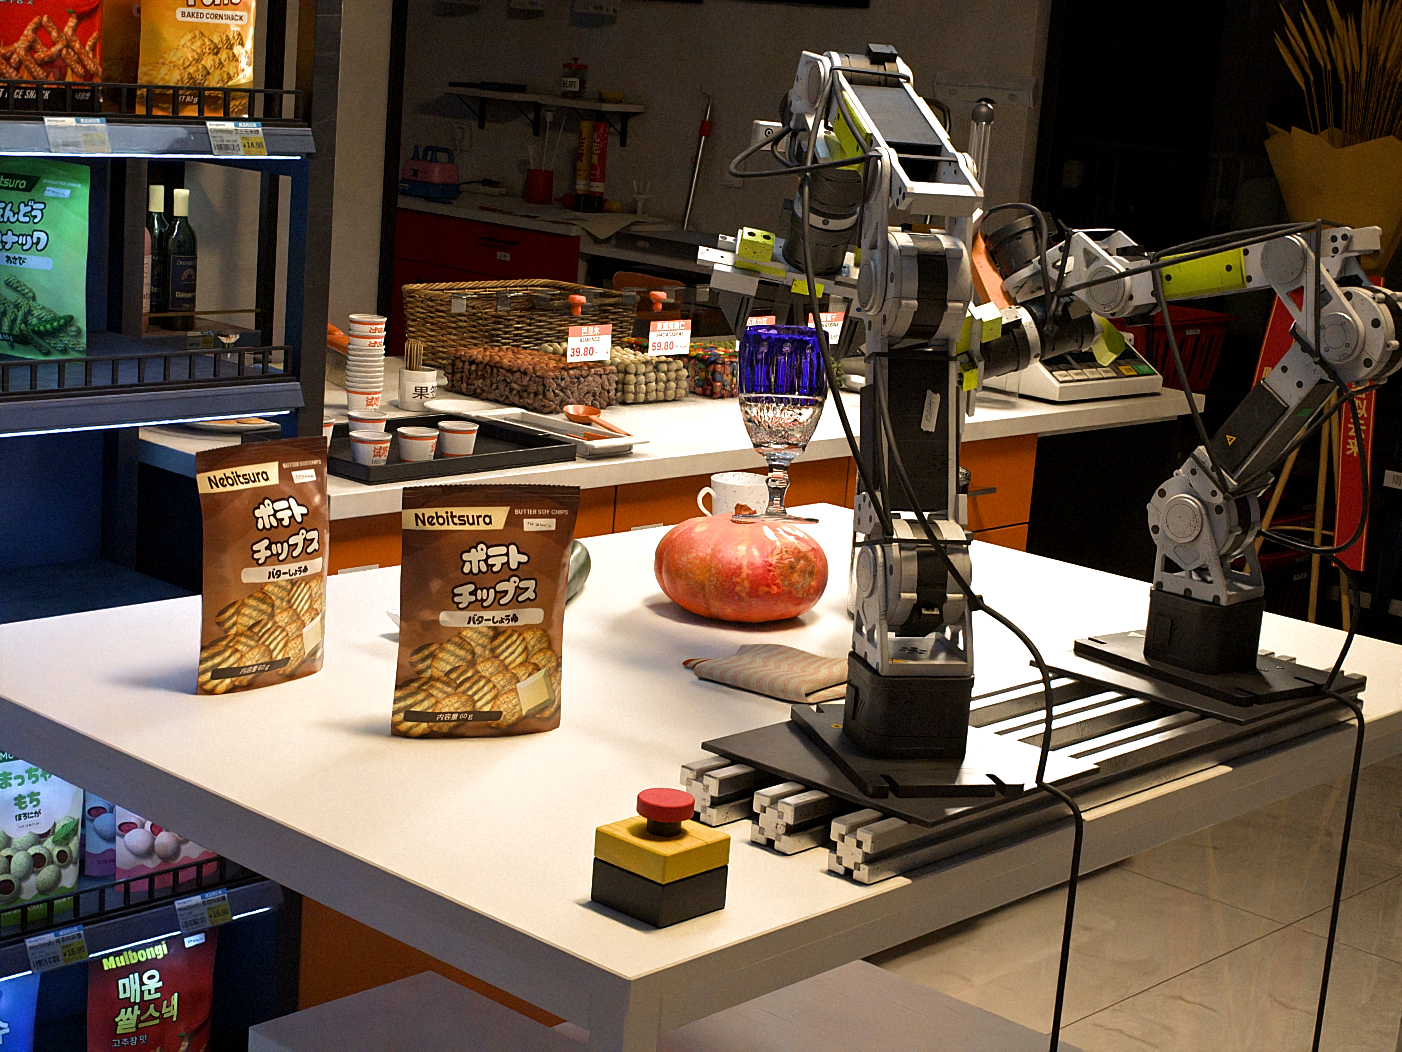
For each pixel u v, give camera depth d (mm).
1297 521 5892
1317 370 2066
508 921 1592
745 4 7376
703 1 7494
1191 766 2039
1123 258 2190
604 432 3059
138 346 2710
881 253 1842
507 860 1707
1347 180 4931
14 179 2546
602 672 2218
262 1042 2087
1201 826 2071
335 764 1890
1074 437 4174
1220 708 2088
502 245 7448
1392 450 5966
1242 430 2115
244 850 1801
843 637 2419
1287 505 5836
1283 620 2648
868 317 1887
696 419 3340
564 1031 2840
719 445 3146
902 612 1830
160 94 2431
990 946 3832
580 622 2395
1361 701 2269
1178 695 2120
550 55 7988
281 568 2058
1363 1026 3623
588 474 2935
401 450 2812
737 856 1753
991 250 2294
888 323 1845
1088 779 1914
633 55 7725
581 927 1592
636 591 2544
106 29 2463
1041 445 4223
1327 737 2200
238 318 5580
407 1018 2143
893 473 1854
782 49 7293
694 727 2067
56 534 2827
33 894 2495
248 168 2618
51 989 2953
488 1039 2113
